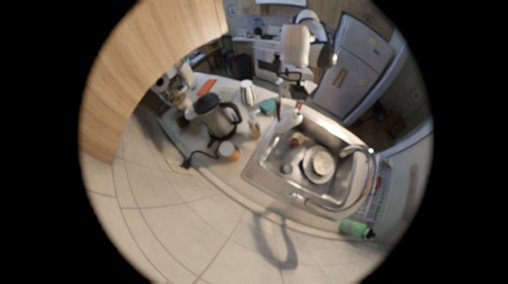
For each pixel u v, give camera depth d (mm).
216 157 504
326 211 174
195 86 768
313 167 614
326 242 185
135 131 172
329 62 208
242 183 447
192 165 392
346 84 967
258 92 658
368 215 236
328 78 1105
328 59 200
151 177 120
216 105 364
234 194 369
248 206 321
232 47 1992
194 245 64
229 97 648
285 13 860
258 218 276
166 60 79
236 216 222
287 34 170
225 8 991
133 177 74
